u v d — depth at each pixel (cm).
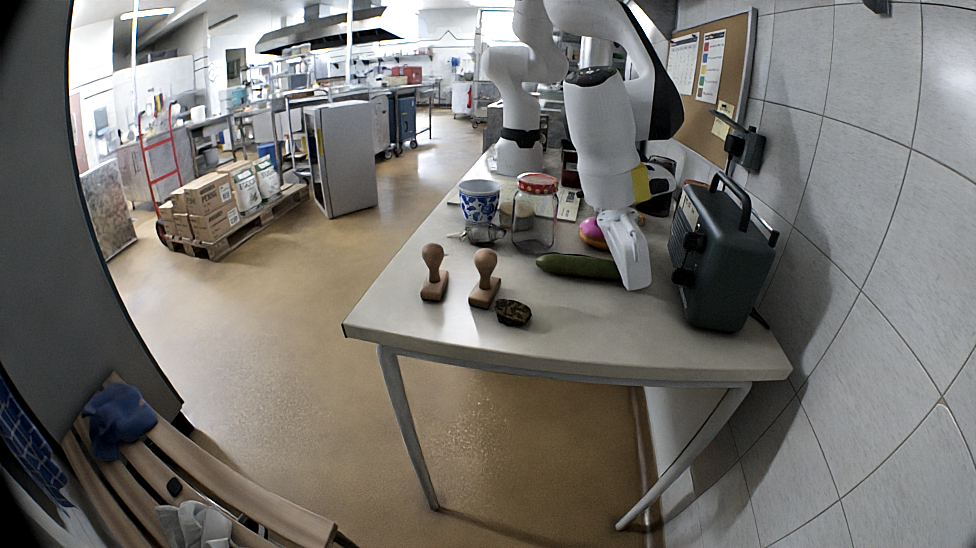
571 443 103.6
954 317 12.2
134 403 43.9
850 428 25.1
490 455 98.7
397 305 46.0
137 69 296.1
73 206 34.9
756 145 54.9
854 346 28.5
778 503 33.4
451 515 79.4
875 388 22.8
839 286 33.4
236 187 197.9
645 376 39.3
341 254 200.5
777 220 51.0
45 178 22.6
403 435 57.4
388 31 581.8
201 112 276.5
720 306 40.7
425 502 82.1
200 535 26.1
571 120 40.3
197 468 39.8
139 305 128.2
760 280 37.3
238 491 39.7
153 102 288.6
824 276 37.1
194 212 166.1
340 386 116.0
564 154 114.3
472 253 59.8
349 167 238.4
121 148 212.9
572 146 137.2
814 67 35.9
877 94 23.2
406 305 46.2
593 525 77.6
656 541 67.9
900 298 21.4
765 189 55.2
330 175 230.1
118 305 54.1
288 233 221.4
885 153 23.8
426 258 45.6
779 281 49.0
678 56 98.1
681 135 99.0
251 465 78.4
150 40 329.0
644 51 43.5
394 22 590.9
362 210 261.5
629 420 111.5
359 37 641.6
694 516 56.4
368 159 246.7
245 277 169.5
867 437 21.5
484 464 95.6
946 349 12.7
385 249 209.1
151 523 23.9
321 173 224.4
